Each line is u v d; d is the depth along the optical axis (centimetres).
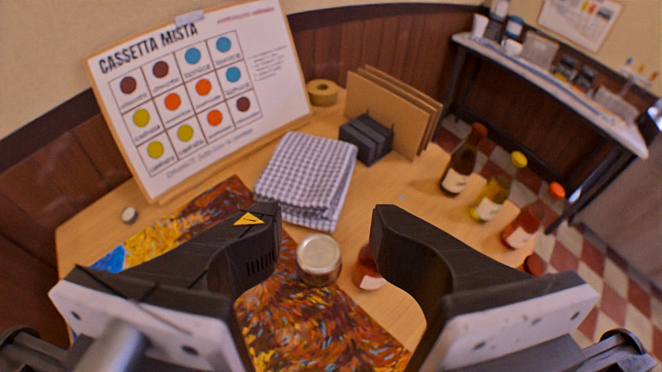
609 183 98.6
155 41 37.7
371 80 57.1
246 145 56.7
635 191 85.5
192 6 41.0
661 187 72.9
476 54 117.9
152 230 43.6
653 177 75.3
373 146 52.7
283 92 58.7
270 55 53.8
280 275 40.2
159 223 44.8
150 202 45.7
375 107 56.6
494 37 123.9
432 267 7.5
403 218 9.5
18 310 27.2
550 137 143.9
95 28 30.1
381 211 10.1
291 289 38.8
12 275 29.8
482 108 181.9
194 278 5.8
